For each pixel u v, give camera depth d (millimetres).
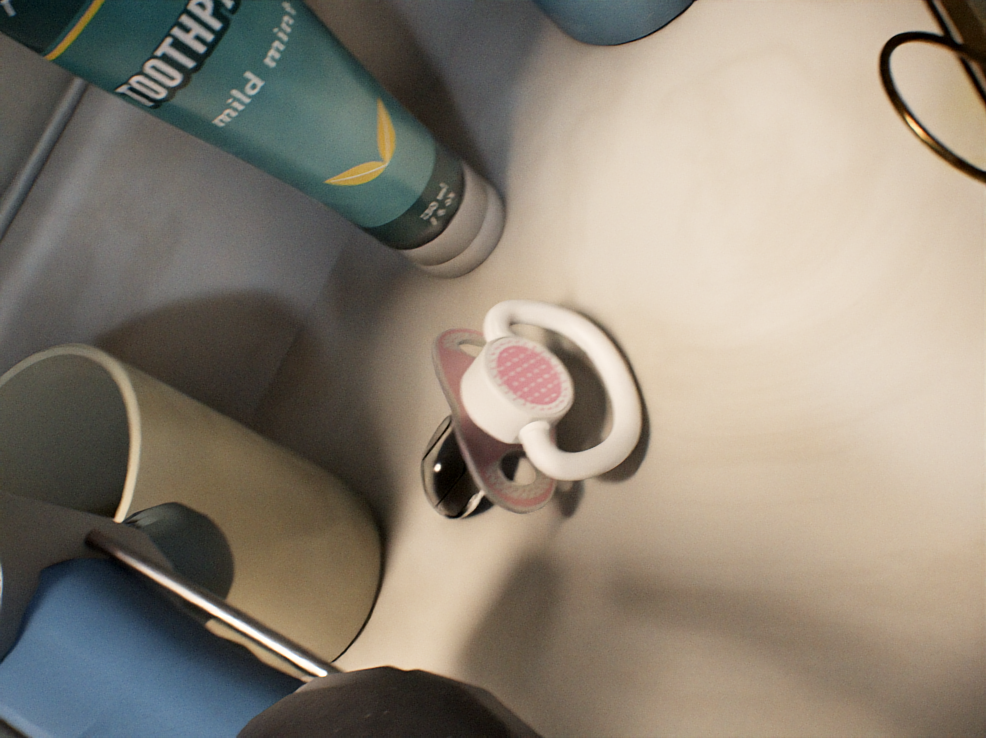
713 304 327
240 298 397
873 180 314
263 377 406
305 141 313
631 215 351
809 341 308
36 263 344
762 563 294
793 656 283
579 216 361
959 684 262
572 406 339
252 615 313
